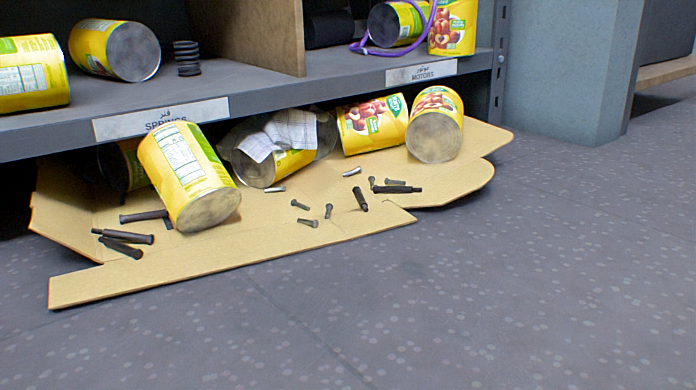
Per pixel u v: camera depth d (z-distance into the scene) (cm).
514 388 37.7
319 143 81.3
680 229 59.3
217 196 56.7
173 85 68.4
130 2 90.8
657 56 102.1
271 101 66.9
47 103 56.7
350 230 60.0
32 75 53.8
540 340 42.5
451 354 41.1
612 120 86.4
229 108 63.7
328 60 84.0
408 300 47.9
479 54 88.1
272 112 71.2
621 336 42.7
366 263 53.9
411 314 45.9
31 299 49.2
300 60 70.7
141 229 60.6
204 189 55.0
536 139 90.3
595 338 42.5
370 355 41.2
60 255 56.7
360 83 74.7
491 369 39.5
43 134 52.4
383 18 92.8
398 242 57.9
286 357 41.2
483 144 75.1
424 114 70.3
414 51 90.8
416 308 46.7
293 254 55.9
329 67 78.2
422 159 73.6
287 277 51.8
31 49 54.1
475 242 57.5
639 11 81.3
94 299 47.8
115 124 56.2
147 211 62.9
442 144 71.9
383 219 62.1
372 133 77.2
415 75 80.6
